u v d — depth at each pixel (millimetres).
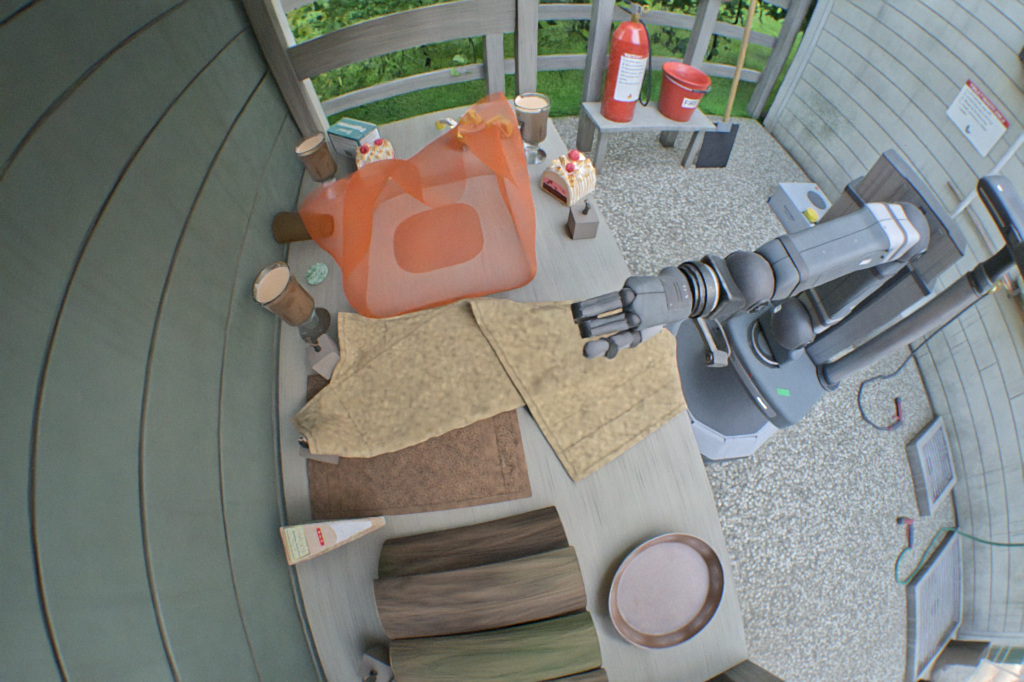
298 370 548
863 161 1299
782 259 348
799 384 701
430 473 482
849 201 469
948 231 294
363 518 408
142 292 266
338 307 595
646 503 464
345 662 360
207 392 367
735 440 922
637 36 1006
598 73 1320
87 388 171
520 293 600
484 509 466
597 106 1450
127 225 237
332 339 570
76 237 159
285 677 284
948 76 497
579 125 1641
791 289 359
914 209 296
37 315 113
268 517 424
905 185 340
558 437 502
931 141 790
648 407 517
